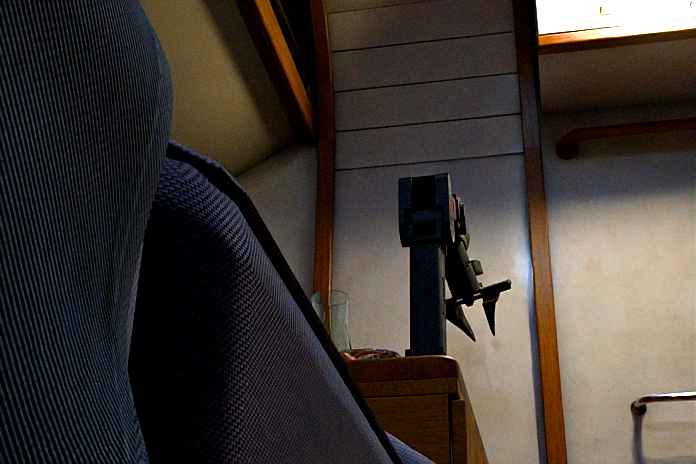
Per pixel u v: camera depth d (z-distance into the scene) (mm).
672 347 2041
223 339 200
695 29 2033
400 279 2230
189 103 2167
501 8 2373
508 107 2361
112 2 144
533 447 2003
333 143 2403
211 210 210
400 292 2216
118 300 143
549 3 2135
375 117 2419
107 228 140
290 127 2398
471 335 1949
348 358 1354
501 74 2384
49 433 112
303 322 272
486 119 2364
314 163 2416
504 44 2381
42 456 110
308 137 2404
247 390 205
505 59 2380
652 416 1985
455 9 2391
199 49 2061
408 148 2375
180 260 196
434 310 1557
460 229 1910
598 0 2114
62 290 122
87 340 128
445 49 2406
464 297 1911
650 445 1960
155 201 200
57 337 119
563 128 2326
